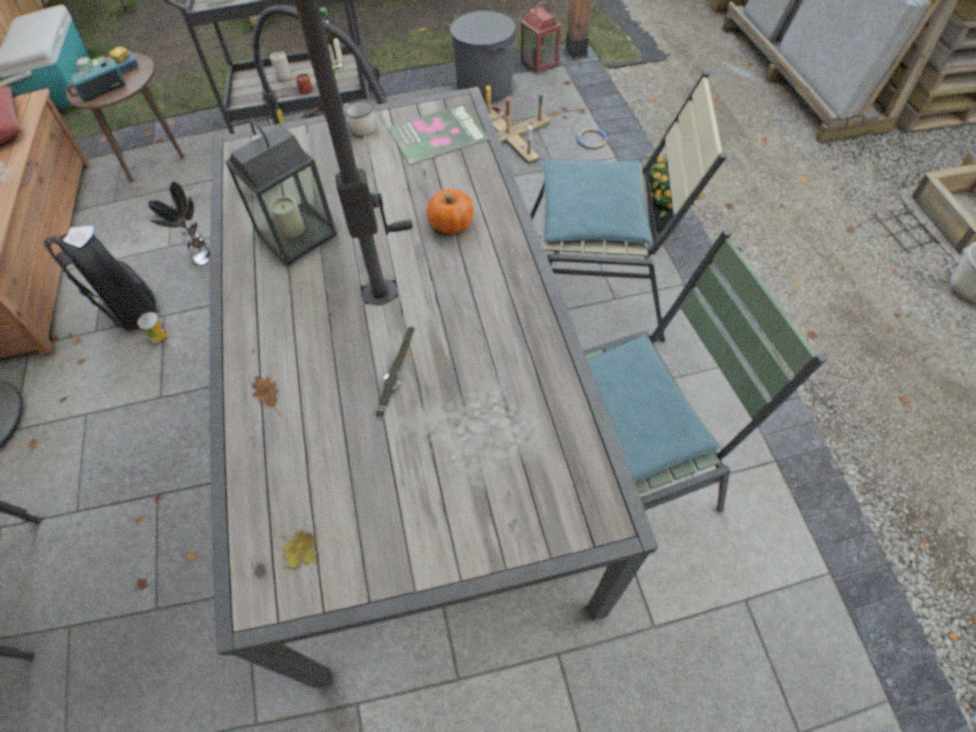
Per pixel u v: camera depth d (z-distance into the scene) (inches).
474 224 70.69
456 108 81.94
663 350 95.25
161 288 105.99
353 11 118.47
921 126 121.33
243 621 48.55
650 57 136.68
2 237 89.87
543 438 56.28
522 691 70.86
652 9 148.19
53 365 98.22
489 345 61.86
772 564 77.29
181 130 129.78
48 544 81.97
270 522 53.46
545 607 75.95
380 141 79.25
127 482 86.74
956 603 73.11
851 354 93.42
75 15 162.26
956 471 82.38
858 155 118.07
